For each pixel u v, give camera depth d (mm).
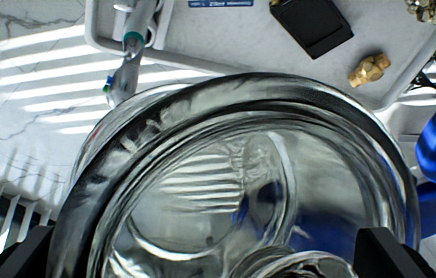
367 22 409
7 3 1326
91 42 414
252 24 417
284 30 422
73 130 1897
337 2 392
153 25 384
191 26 420
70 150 2026
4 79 1627
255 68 463
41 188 2347
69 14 1377
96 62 1559
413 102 1661
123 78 324
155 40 407
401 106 1670
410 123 1745
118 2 260
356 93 493
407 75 447
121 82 320
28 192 2395
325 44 414
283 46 439
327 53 445
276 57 452
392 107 1669
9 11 1354
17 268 74
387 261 78
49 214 2482
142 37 306
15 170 2198
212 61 453
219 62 454
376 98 498
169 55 438
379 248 84
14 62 1552
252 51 446
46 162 2120
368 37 425
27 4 1335
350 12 400
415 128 1800
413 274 73
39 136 1939
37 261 80
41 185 2318
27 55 1524
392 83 474
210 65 447
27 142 1981
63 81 1640
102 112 1792
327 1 372
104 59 1547
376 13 399
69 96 1712
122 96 314
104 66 1576
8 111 1792
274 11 382
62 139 1954
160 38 404
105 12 405
